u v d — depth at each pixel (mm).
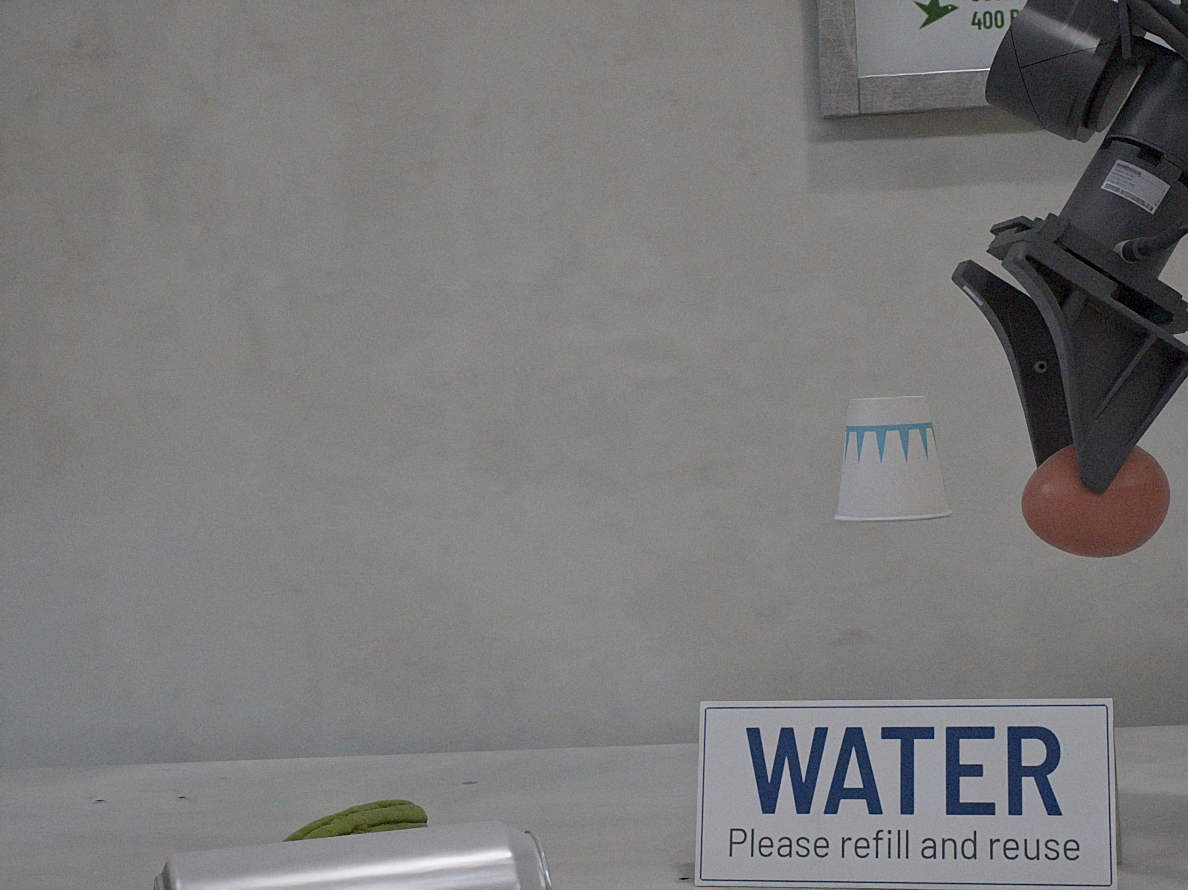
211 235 1537
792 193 1509
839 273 1509
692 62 1510
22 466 1553
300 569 1542
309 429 1538
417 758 1478
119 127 1539
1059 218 1053
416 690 1540
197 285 1539
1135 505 1067
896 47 1490
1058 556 1506
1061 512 1065
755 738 1091
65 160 1542
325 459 1538
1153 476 1075
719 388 1518
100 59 1538
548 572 1530
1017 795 1049
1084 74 1087
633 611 1528
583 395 1524
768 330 1514
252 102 1532
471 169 1523
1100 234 1066
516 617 1533
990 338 1504
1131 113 1083
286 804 1340
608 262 1519
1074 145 1495
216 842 1238
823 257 1509
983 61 1486
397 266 1529
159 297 1542
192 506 1546
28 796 1410
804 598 1519
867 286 1508
